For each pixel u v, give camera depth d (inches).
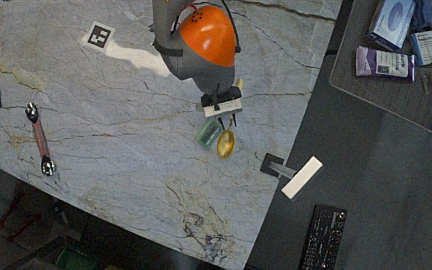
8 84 43.38
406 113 49.78
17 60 43.44
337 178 78.66
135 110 43.30
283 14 43.52
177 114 43.29
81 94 43.34
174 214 43.06
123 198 43.10
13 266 55.55
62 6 43.57
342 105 78.97
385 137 78.82
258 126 43.26
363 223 78.45
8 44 43.49
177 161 43.18
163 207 43.08
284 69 43.39
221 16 27.26
